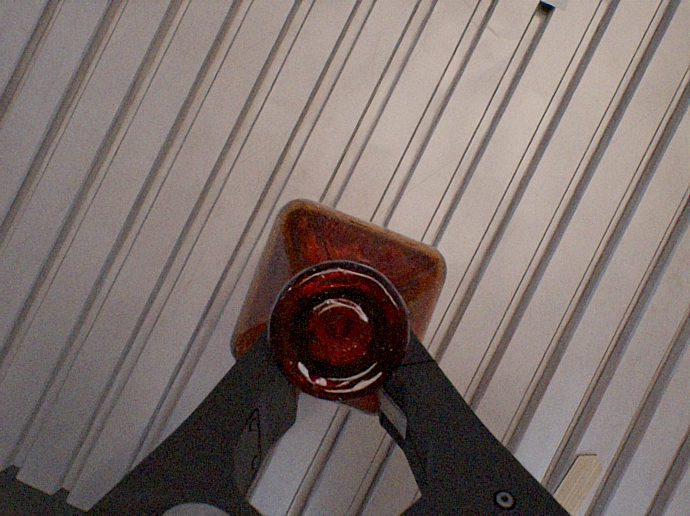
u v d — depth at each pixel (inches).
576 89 14.12
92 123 13.90
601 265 14.41
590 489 14.18
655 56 14.15
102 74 13.89
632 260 14.21
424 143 14.40
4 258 13.90
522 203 14.13
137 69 13.91
